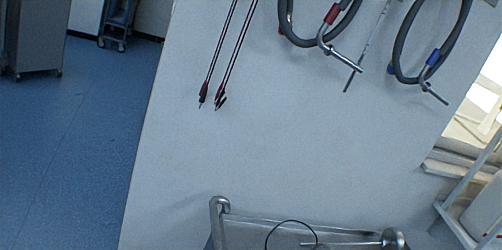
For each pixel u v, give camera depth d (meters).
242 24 0.710
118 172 2.125
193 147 0.858
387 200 1.085
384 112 0.887
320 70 0.794
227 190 0.952
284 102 0.827
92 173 2.028
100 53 3.535
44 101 2.458
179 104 0.789
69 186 1.867
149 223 0.981
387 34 0.766
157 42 4.404
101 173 2.059
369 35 0.762
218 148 0.871
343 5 0.644
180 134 0.833
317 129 0.884
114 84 3.069
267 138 0.876
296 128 0.873
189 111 0.802
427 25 0.766
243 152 0.889
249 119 0.838
